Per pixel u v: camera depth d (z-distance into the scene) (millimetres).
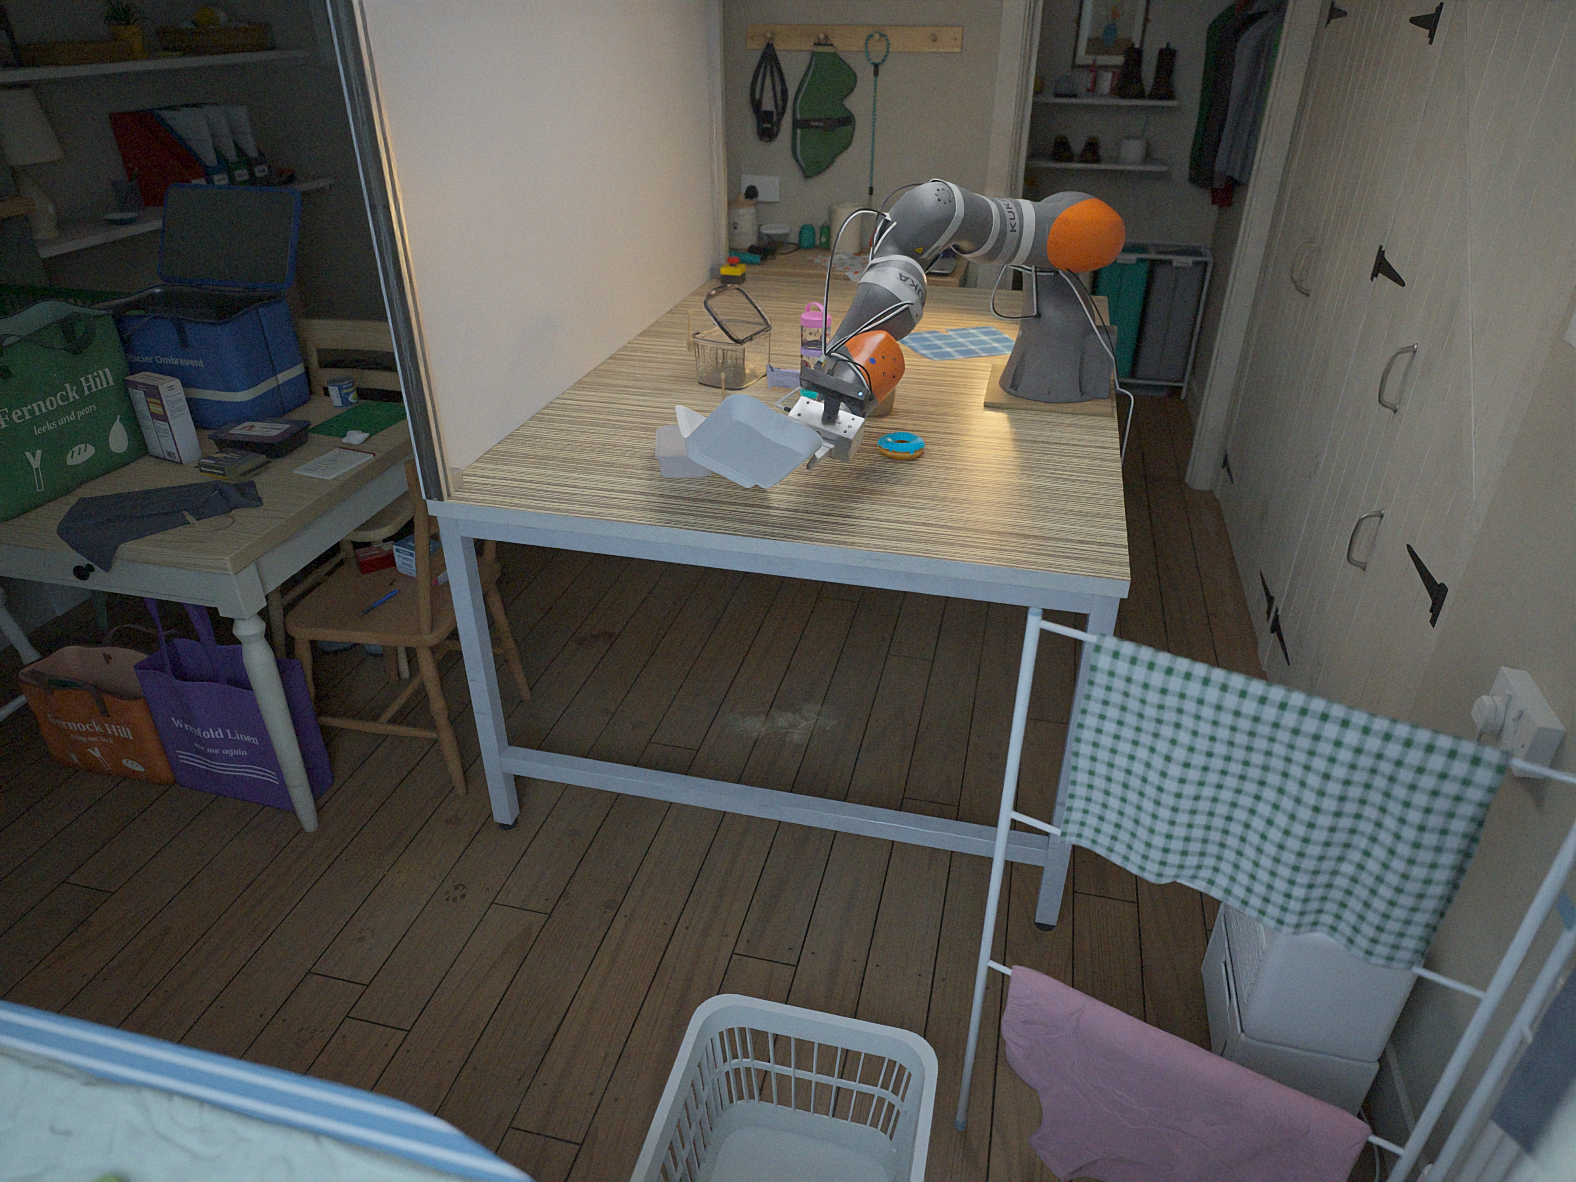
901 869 2301
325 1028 1945
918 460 2141
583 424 2314
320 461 2366
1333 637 2392
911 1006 1990
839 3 3533
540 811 2460
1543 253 1616
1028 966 2073
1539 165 1667
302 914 2185
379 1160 847
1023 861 2071
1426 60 2247
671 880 2271
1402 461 2100
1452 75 2095
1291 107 3356
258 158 3903
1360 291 2506
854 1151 1736
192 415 2537
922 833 2099
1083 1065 1507
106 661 2616
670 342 2853
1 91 2954
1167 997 2010
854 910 2198
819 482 2044
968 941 2127
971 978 2047
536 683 2914
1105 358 2391
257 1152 852
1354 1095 1686
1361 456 2358
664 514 1918
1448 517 1844
